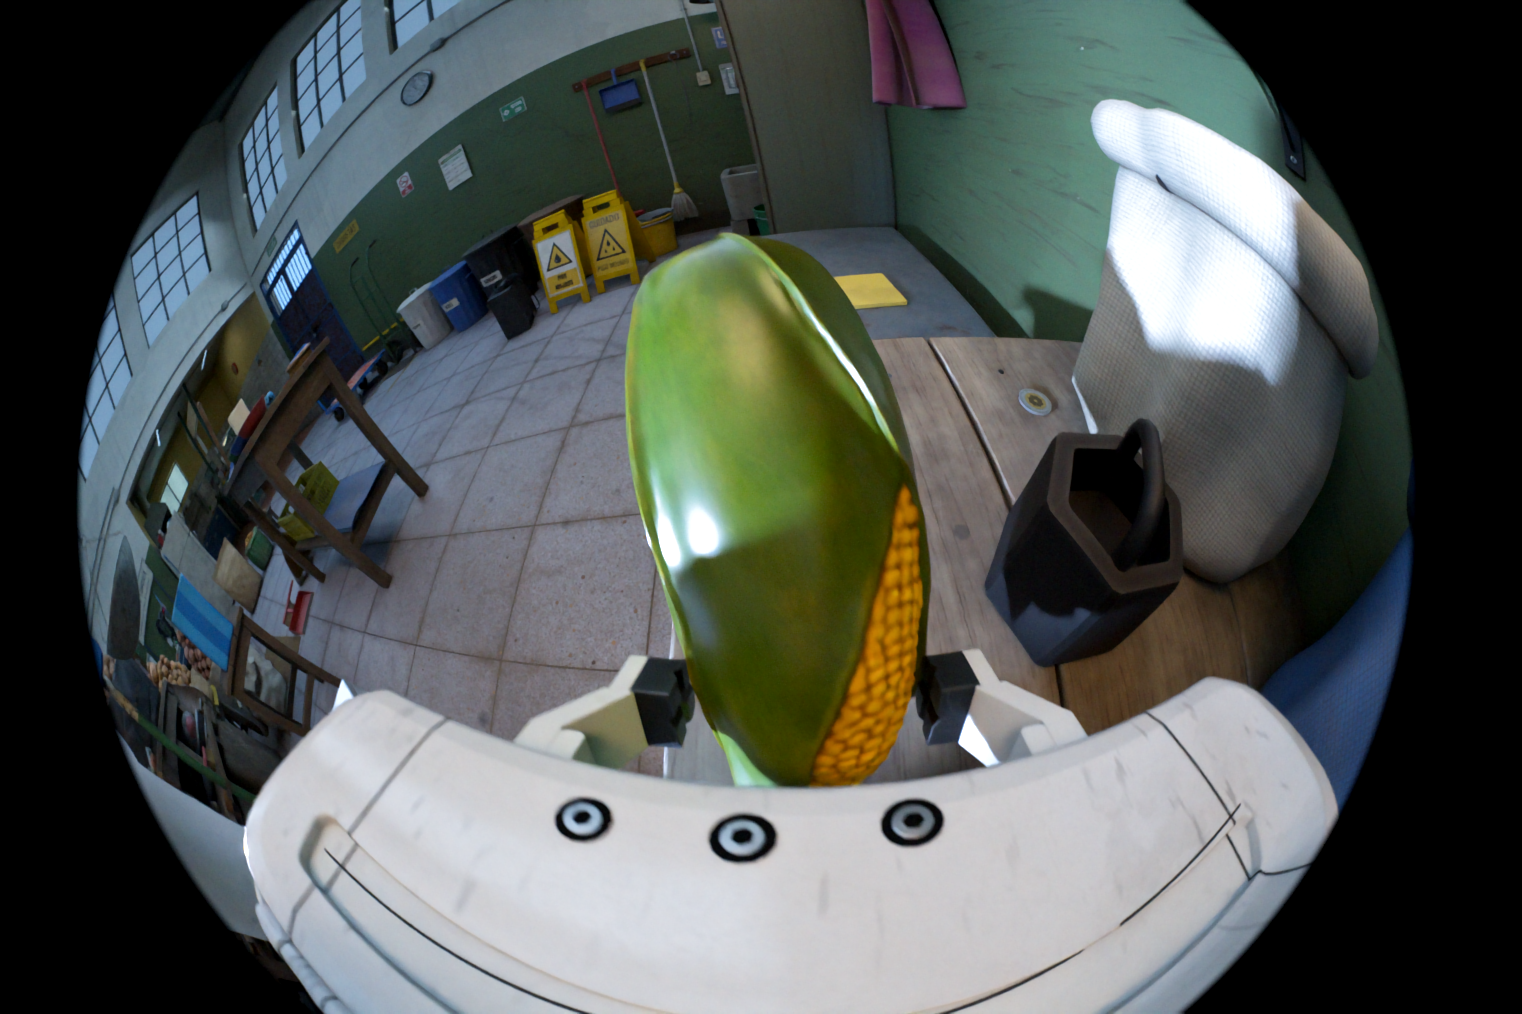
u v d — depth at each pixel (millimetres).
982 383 232
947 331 545
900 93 495
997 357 246
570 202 1906
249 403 2678
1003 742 65
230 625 344
